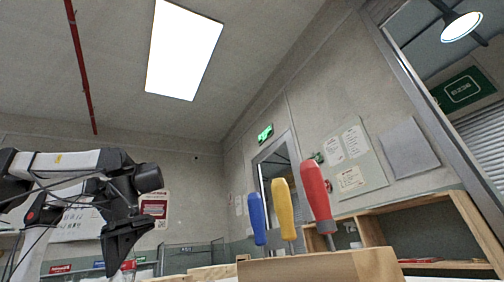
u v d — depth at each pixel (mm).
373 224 1347
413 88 1232
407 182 1272
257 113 3092
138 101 2922
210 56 2360
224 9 1964
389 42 1473
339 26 1896
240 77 2738
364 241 1242
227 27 2121
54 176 521
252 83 2858
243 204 3117
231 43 2286
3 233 2194
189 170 3646
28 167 488
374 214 1364
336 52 1898
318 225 275
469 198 972
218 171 3896
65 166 507
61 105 2832
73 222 2623
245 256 2520
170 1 1836
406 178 1279
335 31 1937
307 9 2048
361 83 1634
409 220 1239
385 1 1470
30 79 2424
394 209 1236
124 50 2221
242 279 388
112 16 1916
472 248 1009
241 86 2886
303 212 2011
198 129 3710
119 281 406
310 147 2040
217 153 4067
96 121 3205
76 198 830
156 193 3226
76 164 511
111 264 433
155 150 3534
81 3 1804
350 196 1585
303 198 2036
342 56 1832
